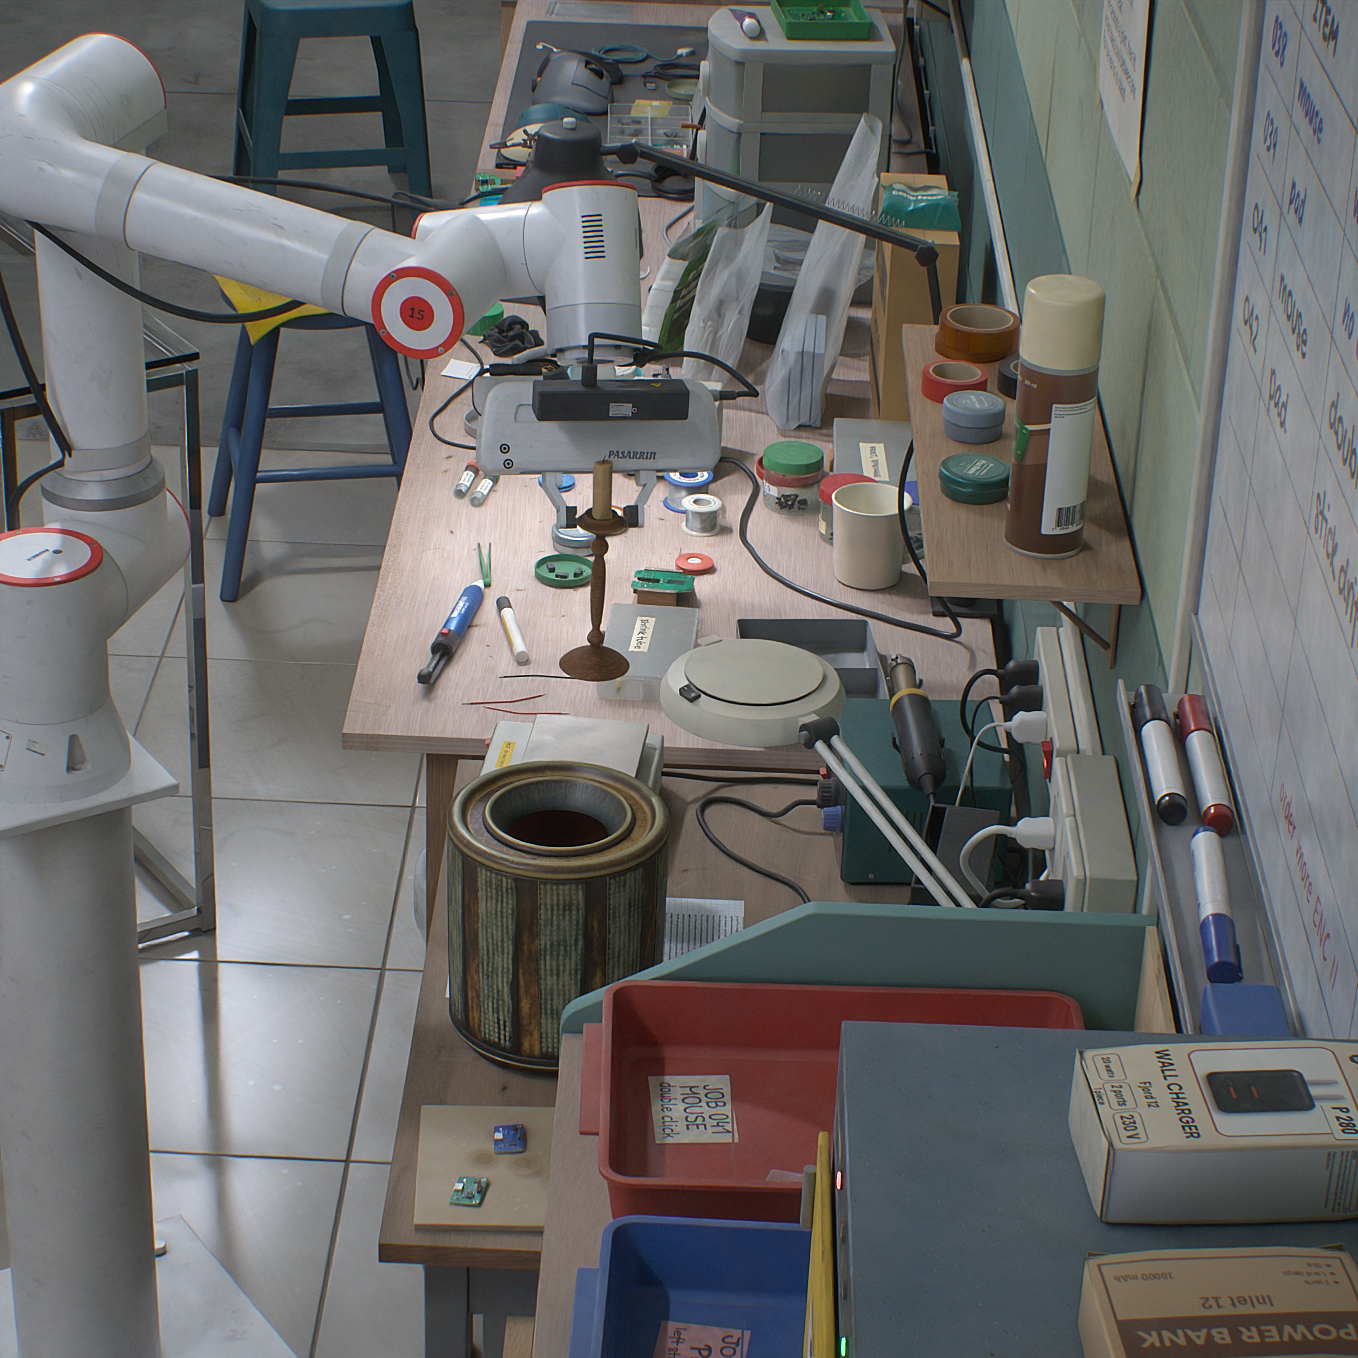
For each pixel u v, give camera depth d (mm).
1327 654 1579
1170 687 2108
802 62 3908
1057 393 2306
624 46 4957
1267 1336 981
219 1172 3688
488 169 4400
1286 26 1752
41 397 2950
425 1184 2421
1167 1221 1076
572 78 4683
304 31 6208
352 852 4322
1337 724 1547
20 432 5497
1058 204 2995
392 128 6667
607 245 2724
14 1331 3404
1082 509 2361
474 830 2515
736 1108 2110
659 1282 1936
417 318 2673
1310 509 1638
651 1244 1927
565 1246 1979
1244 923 1704
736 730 2343
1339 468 1567
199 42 7500
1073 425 2319
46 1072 3109
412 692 3117
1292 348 1705
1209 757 1826
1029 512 2352
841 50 3904
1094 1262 1015
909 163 4542
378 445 5492
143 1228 3249
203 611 3937
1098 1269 1011
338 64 7374
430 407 3724
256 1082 3848
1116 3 2560
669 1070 2146
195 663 3961
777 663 2397
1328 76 1627
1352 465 1535
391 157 6339
